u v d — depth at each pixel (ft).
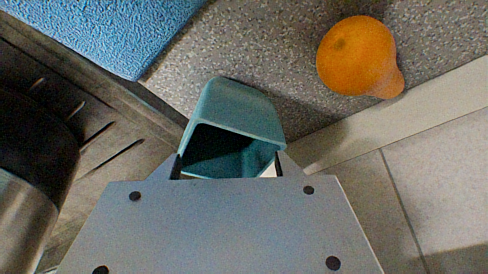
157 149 1.352
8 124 0.957
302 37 0.885
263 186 0.519
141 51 0.878
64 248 2.138
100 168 1.453
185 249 0.399
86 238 0.415
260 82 1.021
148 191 0.507
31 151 0.995
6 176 0.898
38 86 1.031
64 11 0.771
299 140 1.289
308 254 0.392
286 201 0.485
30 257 0.962
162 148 1.346
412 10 0.821
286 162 0.720
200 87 1.034
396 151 0.949
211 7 0.806
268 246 0.404
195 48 0.908
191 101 1.086
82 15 0.782
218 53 0.924
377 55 0.710
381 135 1.045
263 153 0.951
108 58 0.884
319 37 0.885
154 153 1.376
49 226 1.073
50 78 1.016
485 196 0.734
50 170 1.060
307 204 0.478
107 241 0.411
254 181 0.532
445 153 0.849
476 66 0.955
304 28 0.861
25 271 0.943
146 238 0.416
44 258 2.280
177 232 0.426
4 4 0.751
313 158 1.186
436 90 1.000
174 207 0.472
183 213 0.461
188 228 0.433
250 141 1.079
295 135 1.253
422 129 0.959
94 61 0.894
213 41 0.890
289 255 0.391
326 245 0.405
